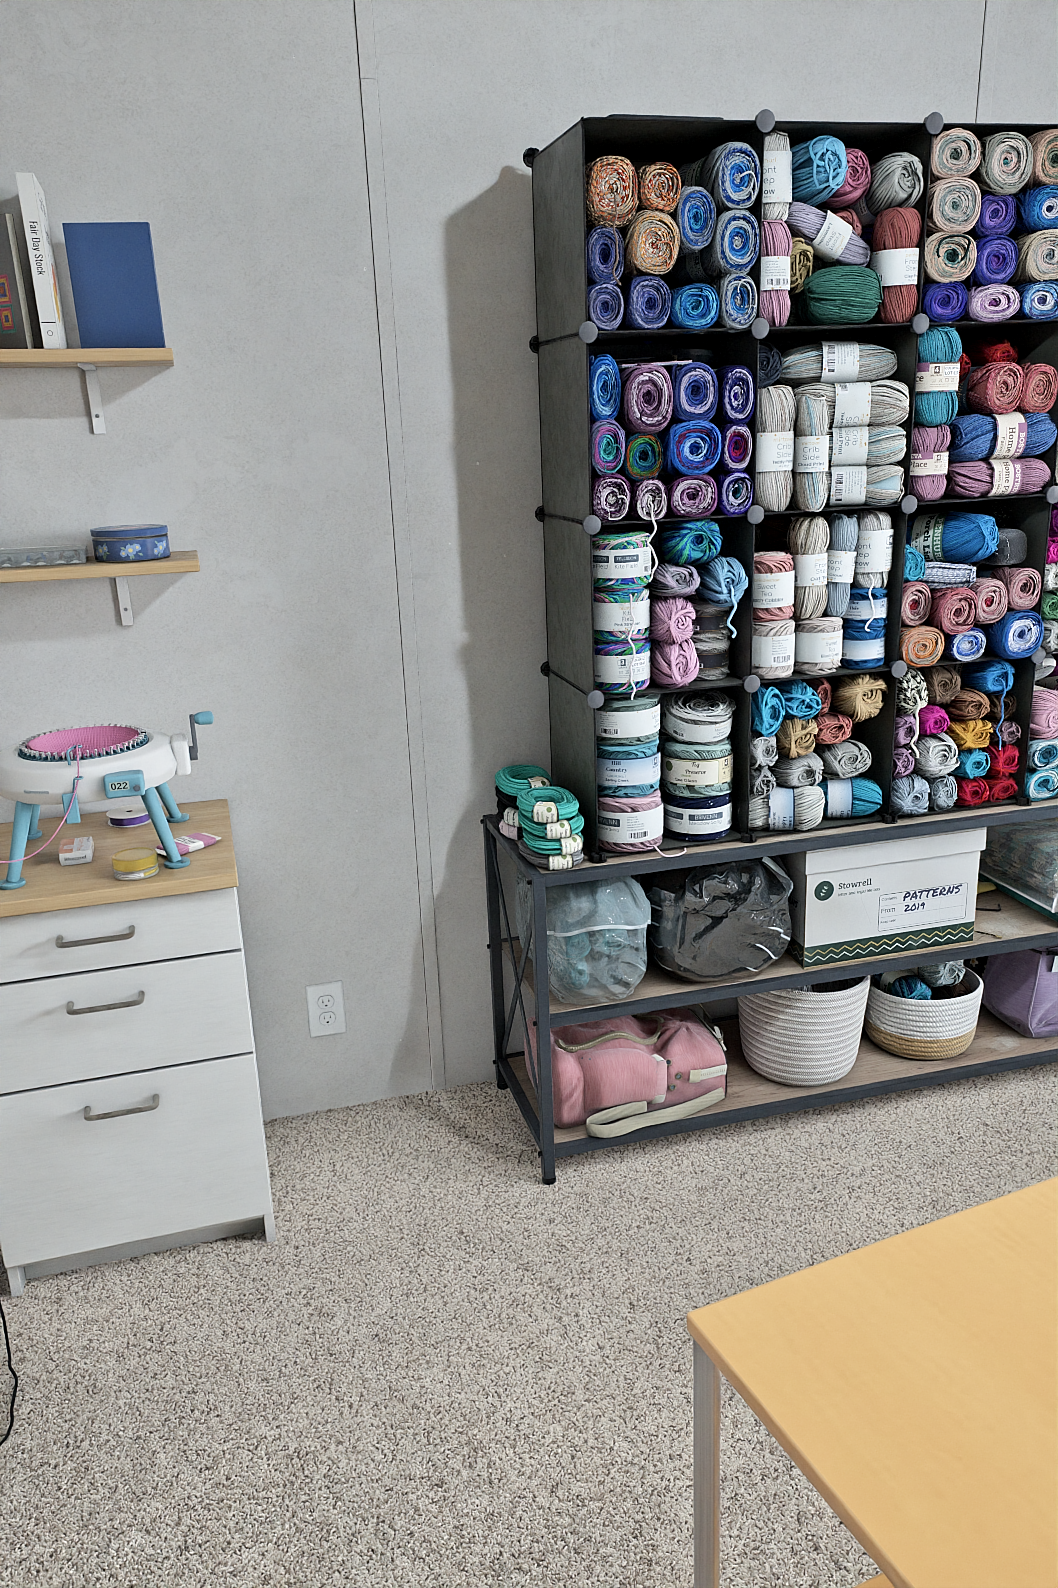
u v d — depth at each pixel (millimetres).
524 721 2531
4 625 2206
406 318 2246
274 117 2099
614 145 2082
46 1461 1793
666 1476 1728
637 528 2399
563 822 2190
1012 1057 2627
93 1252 2189
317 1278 2143
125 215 2079
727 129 2001
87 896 1926
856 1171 2383
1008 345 2258
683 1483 1714
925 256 2094
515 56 2175
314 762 2433
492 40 2158
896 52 2357
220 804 2346
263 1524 1676
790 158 2021
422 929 2596
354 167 2153
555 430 2203
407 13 2111
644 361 2140
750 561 2179
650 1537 1632
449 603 2417
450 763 2513
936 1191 2317
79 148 2035
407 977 2624
